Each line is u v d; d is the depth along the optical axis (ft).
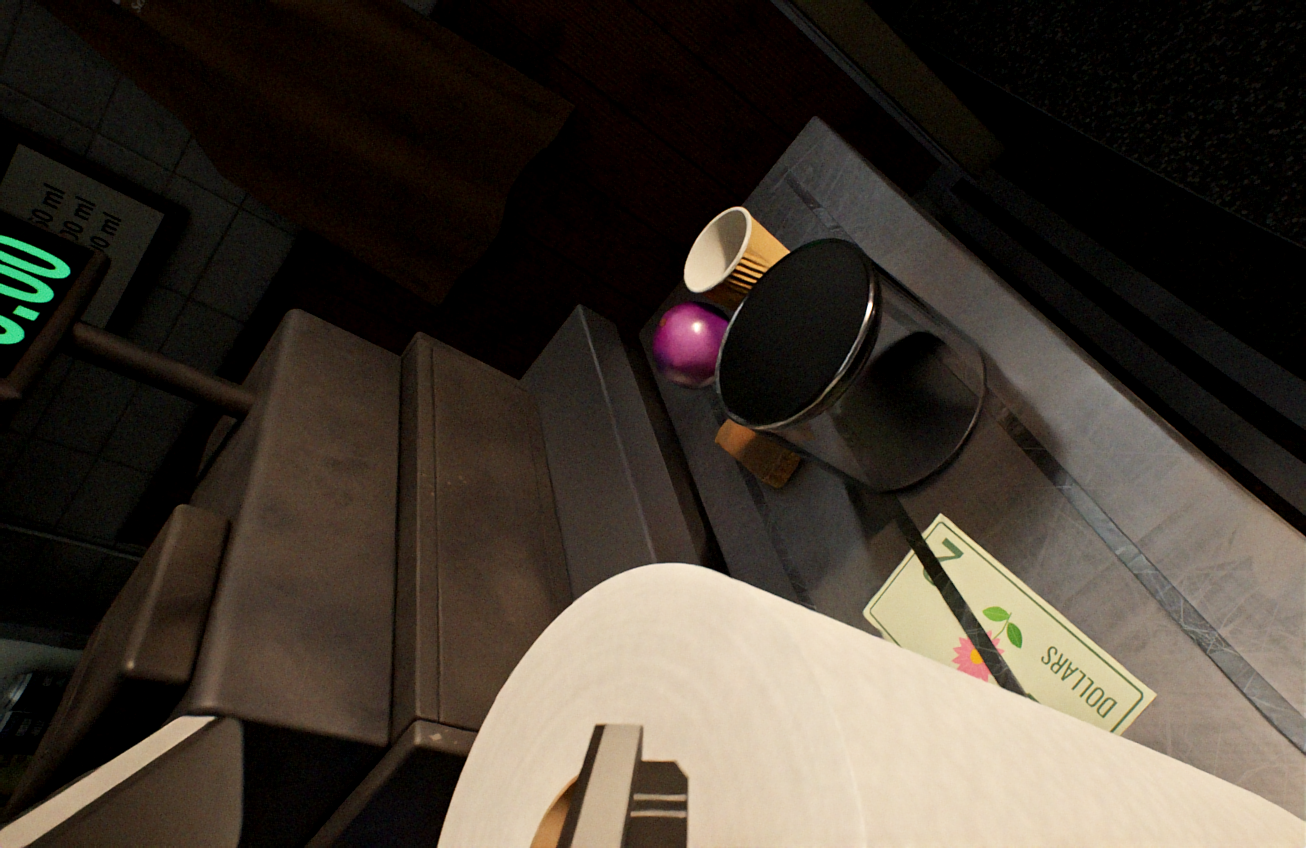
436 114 4.440
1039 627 1.168
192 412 5.385
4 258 1.644
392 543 1.614
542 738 0.601
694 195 5.247
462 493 1.755
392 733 1.314
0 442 5.242
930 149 5.608
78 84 4.245
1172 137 4.670
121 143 4.418
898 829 0.397
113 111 4.332
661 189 5.175
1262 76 4.440
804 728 0.428
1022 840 0.462
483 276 5.252
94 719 1.204
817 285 1.340
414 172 4.589
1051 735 0.595
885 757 0.423
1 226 1.703
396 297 5.208
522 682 0.650
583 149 4.925
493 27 4.449
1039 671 1.144
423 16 4.231
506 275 5.281
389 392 1.980
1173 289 4.297
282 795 1.304
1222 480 1.069
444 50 4.352
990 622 1.226
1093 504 1.177
